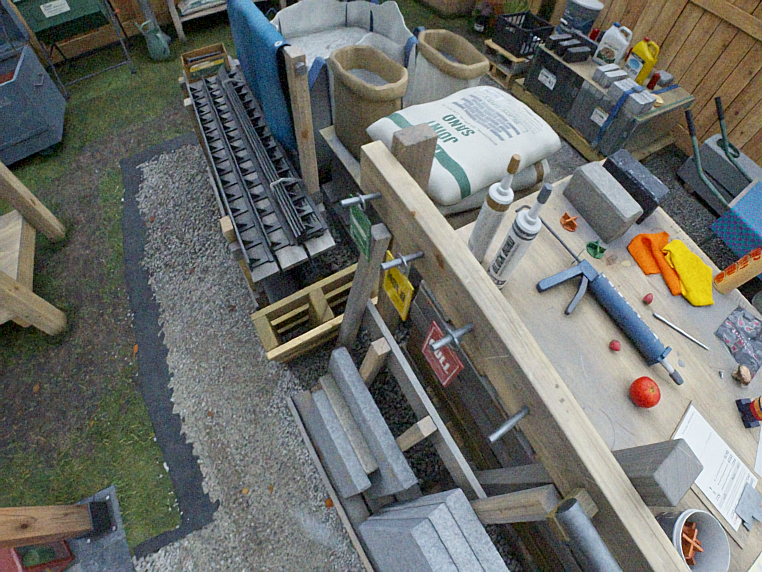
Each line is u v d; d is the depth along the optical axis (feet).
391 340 2.625
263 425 4.286
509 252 2.101
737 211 4.864
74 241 5.569
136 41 9.649
